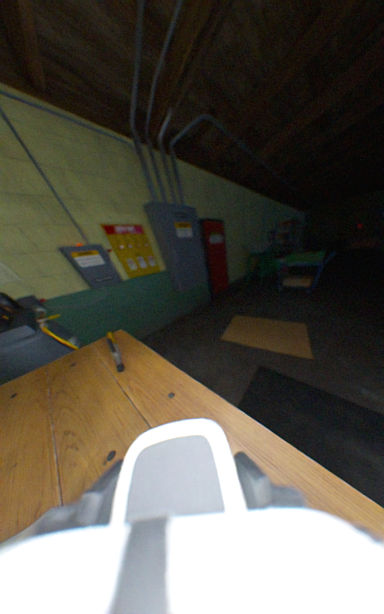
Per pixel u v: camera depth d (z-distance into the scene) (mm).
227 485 66
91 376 405
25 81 742
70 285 1110
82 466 228
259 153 1974
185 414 280
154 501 64
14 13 582
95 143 982
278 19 911
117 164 1103
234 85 1176
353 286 2507
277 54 1075
